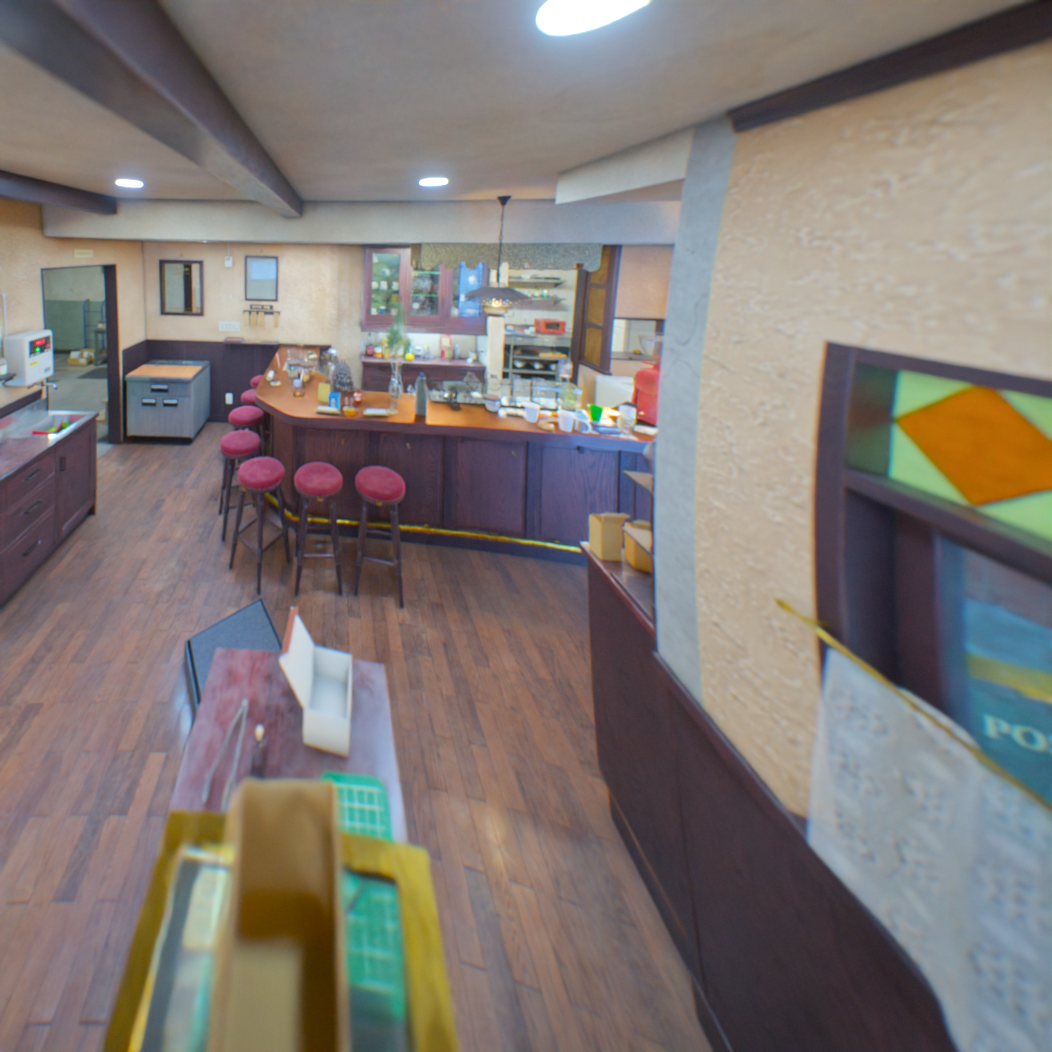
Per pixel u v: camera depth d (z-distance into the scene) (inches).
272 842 28.56
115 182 90.25
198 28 26.41
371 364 170.47
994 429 33.00
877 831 39.91
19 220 116.60
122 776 71.90
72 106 42.25
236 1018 27.40
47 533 108.61
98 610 97.64
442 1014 27.63
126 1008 27.74
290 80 33.69
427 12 24.45
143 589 102.14
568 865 66.17
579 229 112.72
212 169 46.12
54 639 92.26
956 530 32.88
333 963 28.56
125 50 20.03
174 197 116.73
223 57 30.06
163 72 24.11
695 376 48.05
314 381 135.57
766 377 41.65
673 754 55.43
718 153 46.59
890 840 37.63
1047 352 29.73
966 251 32.02
